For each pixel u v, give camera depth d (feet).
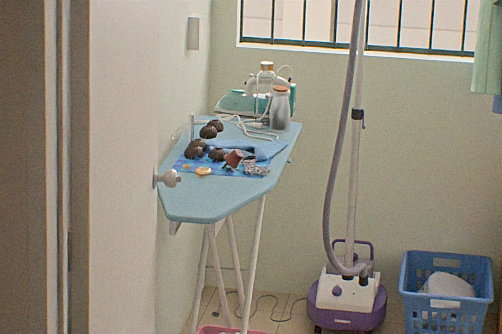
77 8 9.744
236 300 19.024
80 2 9.730
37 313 9.862
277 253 19.174
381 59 18.205
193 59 17.417
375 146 18.543
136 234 12.371
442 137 18.372
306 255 19.118
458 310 17.416
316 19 26.291
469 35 26.143
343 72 18.329
